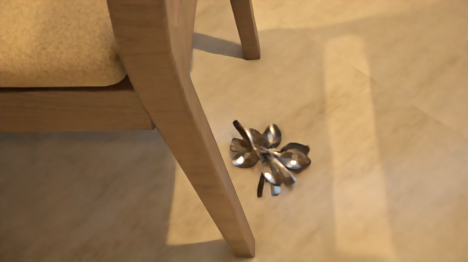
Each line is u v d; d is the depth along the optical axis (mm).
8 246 766
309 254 710
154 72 353
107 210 783
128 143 854
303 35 960
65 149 859
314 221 738
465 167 765
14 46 356
